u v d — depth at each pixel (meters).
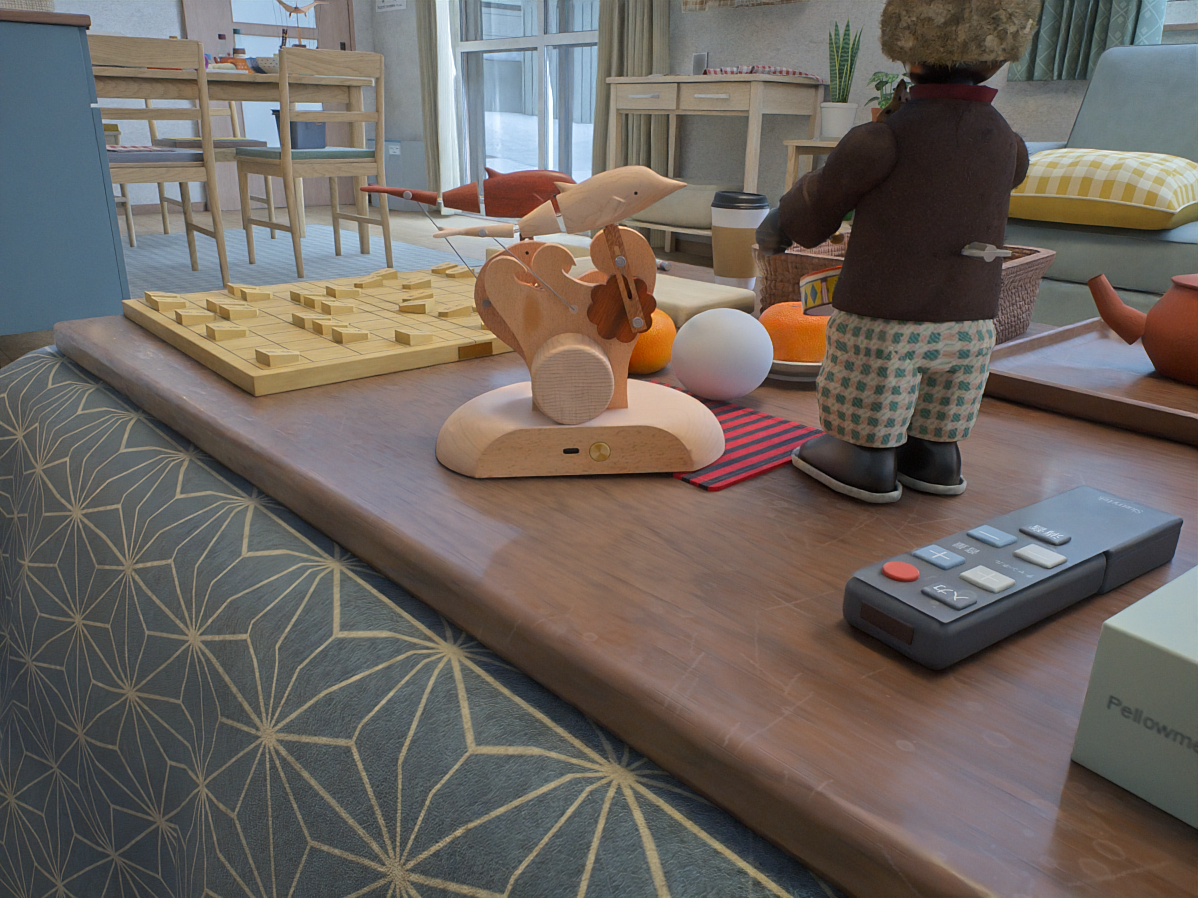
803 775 0.277
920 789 0.272
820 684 0.322
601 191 0.457
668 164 4.106
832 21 3.409
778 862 0.284
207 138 3.005
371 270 3.566
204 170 3.047
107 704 0.530
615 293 0.486
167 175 2.985
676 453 0.498
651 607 0.370
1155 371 0.714
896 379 0.450
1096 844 0.253
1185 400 0.640
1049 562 0.363
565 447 0.492
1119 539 0.389
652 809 0.303
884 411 0.456
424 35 5.257
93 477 0.621
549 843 0.300
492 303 0.489
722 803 0.297
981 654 0.342
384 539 0.435
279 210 5.628
